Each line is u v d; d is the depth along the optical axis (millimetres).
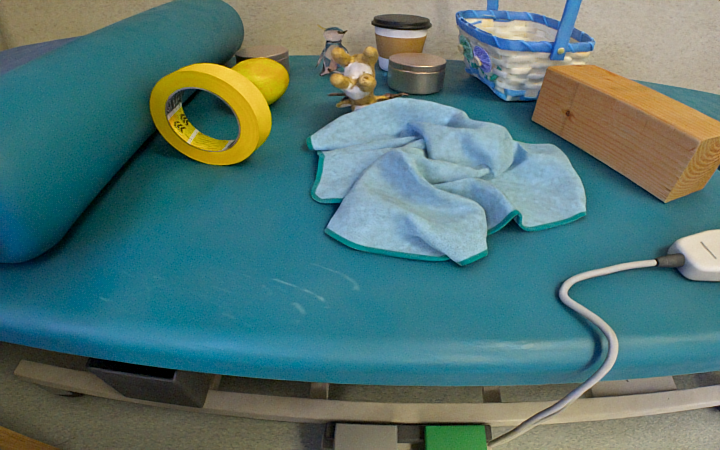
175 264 292
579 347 239
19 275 276
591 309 260
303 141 439
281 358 243
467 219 308
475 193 333
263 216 337
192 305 262
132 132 343
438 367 241
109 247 305
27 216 231
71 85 277
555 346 240
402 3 784
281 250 306
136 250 303
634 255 302
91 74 298
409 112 429
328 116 491
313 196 355
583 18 767
